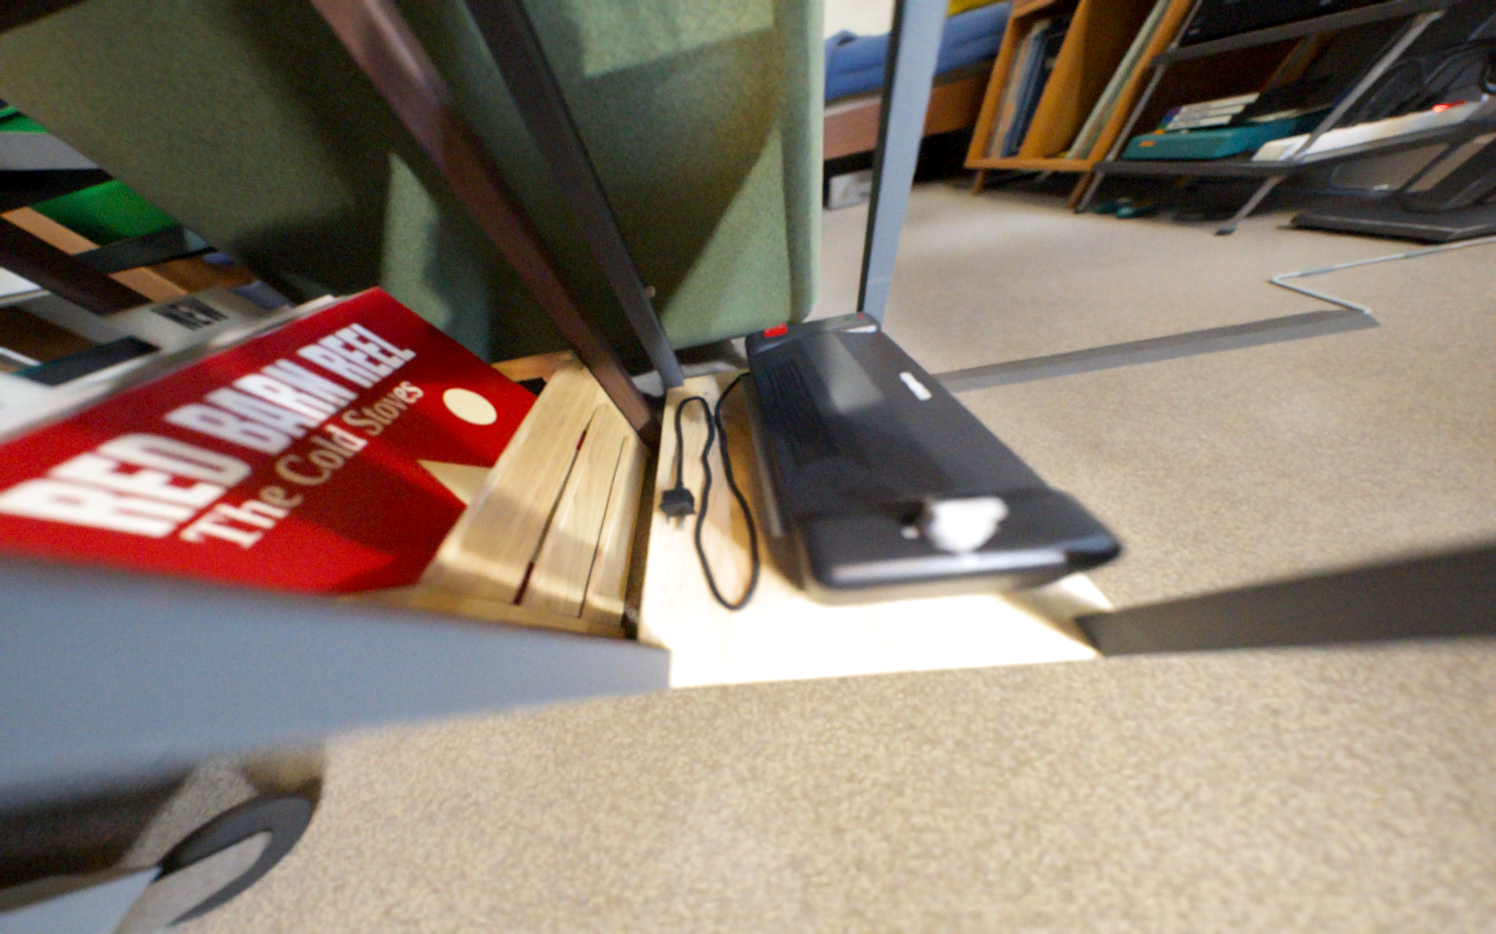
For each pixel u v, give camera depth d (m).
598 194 0.260
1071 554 0.132
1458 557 0.070
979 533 0.131
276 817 0.251
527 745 0.281
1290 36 0.582
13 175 0.399
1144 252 0.736
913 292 0.806
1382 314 0.464
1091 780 0.212
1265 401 0.395
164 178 0.291
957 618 0.183
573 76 0.257
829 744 0.247
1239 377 0.429
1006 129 1.177
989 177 1.468
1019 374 0.502
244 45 0.235
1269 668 0.234
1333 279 0.542
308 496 0.194
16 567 0.065
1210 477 0.341
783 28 0.245
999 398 0.482
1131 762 0.214
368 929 0.222
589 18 0.235
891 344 0.290
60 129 0.265
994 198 1.315
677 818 0.233
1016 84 1.108
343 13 0.178
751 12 0.237
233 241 0.333
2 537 0.121
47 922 0.161
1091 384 0.469
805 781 0.235
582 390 0.362
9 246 0.258
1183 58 0.709
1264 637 0.102
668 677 0.184
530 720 0.294
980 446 0.187
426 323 0.304
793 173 0.318
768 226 0.352
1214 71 0.792
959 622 0.182
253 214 0.316
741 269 0.387
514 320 0.423
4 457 0.126
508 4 0.181
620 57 0.250
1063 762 0.220
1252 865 0.181
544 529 0.331
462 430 0.295
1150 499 0.336
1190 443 0.373
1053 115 1.037
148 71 0.242
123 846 0.281
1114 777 0.211
